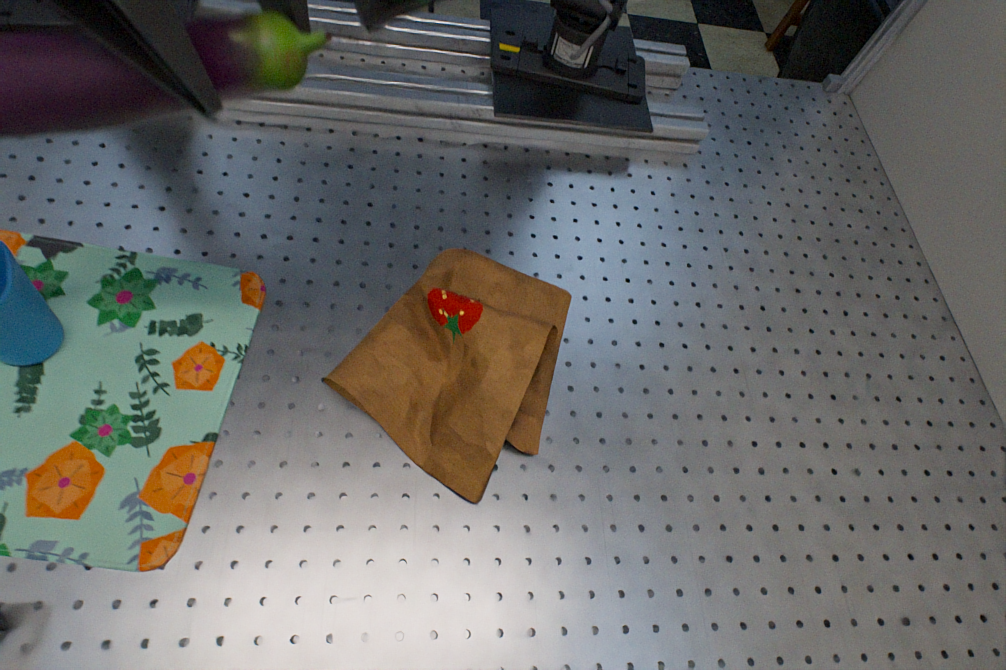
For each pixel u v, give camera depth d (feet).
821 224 2.326
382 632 1.414
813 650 1.546
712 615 1.550
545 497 1.632
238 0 2.259
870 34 2.981
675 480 1.715
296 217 1.955
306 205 1.985
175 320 1.700
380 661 1.384
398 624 1.427
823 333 2.063
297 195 1.999
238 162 2.028
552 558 1.557
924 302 2.209
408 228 2.004
